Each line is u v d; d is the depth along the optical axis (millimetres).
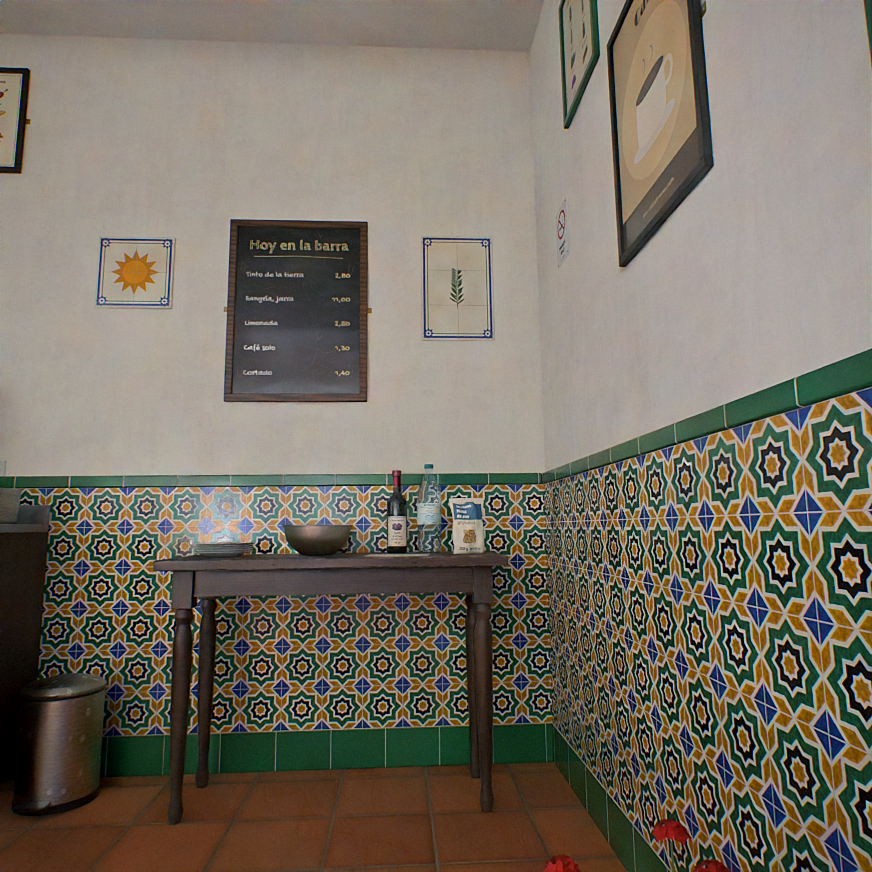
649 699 1462
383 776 2235
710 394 1194
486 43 2744
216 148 2642
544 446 2535
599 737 1824
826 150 870
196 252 2572
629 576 1585
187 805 2018
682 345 1310
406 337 2573
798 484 917
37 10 2543
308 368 2521
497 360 2582
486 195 2684
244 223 2583
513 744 2358
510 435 2539
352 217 2634
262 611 2375
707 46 1202
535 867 1627
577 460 2012
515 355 2589
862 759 793
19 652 2175
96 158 2605
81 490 2400
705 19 1209
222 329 2532
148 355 2499
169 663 2329
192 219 2591
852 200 821
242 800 2051
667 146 1359
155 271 2542
